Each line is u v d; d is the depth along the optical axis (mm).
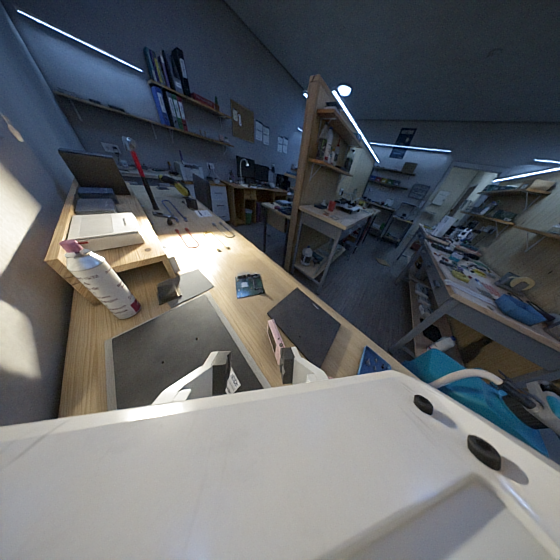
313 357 367
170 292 420
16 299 252
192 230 783
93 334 314
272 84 2869
